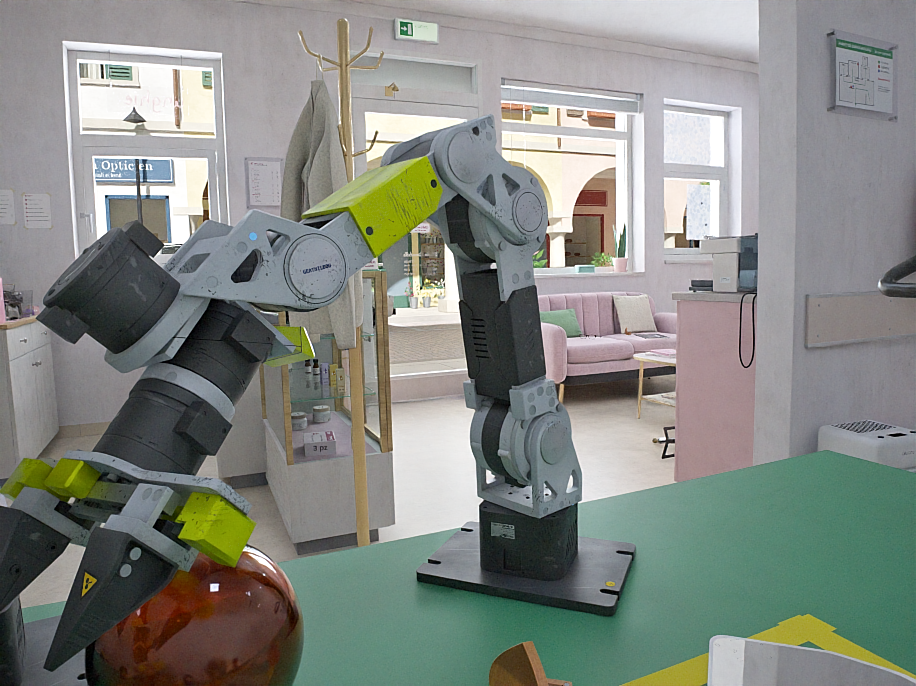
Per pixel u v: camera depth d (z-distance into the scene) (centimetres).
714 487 79.7
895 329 220.5
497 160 48.5
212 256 34.5
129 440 32.5
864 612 49.3
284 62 430.6
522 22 485.6
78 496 32.2
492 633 48.8
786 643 45.8
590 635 48.1
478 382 56.4
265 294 36.6
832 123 200.9
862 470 83.8
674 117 588.6
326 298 39.3
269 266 36.7
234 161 423.7
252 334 37.3
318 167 174.1
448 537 67.2
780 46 197.4
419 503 272.0
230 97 419.0
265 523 253.0
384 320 225.5
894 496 73.9
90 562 27.5
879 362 220.2
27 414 317.7
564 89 521.3
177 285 35.7
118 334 33.4
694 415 250.2
